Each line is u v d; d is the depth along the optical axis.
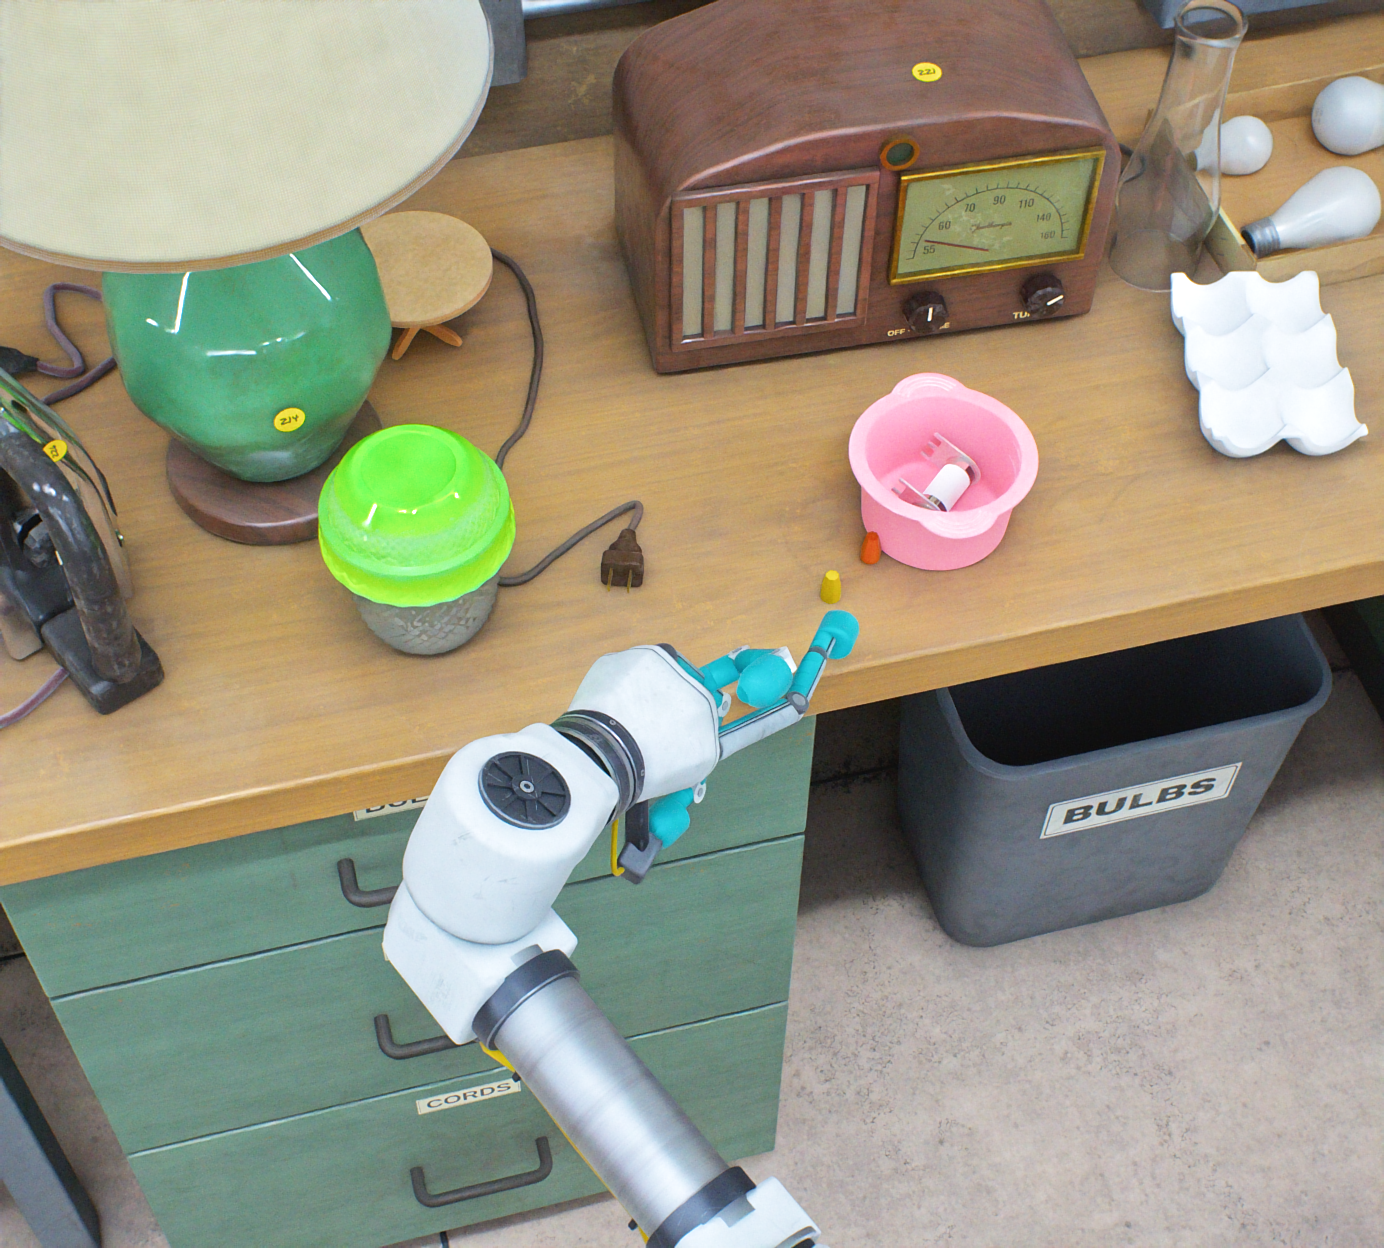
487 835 0.990
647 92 1.415
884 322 1.489
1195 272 1.565
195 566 1.386
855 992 2.204
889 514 1.357
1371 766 2.383
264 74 1.031
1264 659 2.103
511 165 1.631
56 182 1.053
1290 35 1.738
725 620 1.363
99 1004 1.476
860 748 2.392
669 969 1.651
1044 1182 2.079
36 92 1.025
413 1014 1.602
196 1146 1.679
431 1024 1.622
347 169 1.081
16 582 1.283
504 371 1.497
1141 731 2.382
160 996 1.488
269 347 1.248
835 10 1.420
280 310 1.247
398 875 1.445
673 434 1.462
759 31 1.408
